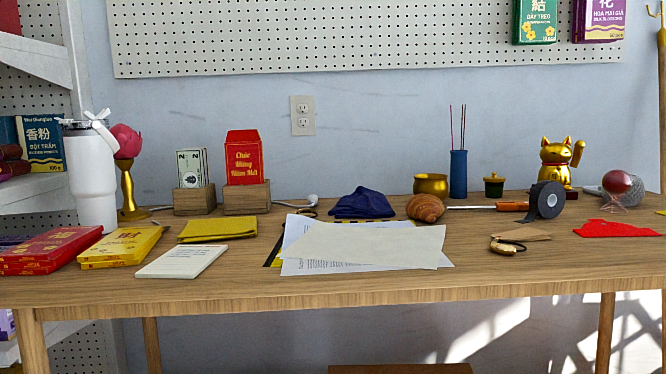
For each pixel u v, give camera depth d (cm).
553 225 90.3
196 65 118.5
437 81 124.1
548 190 93.9
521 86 125.4
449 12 118.9
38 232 120.7
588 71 125.4
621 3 112.4
